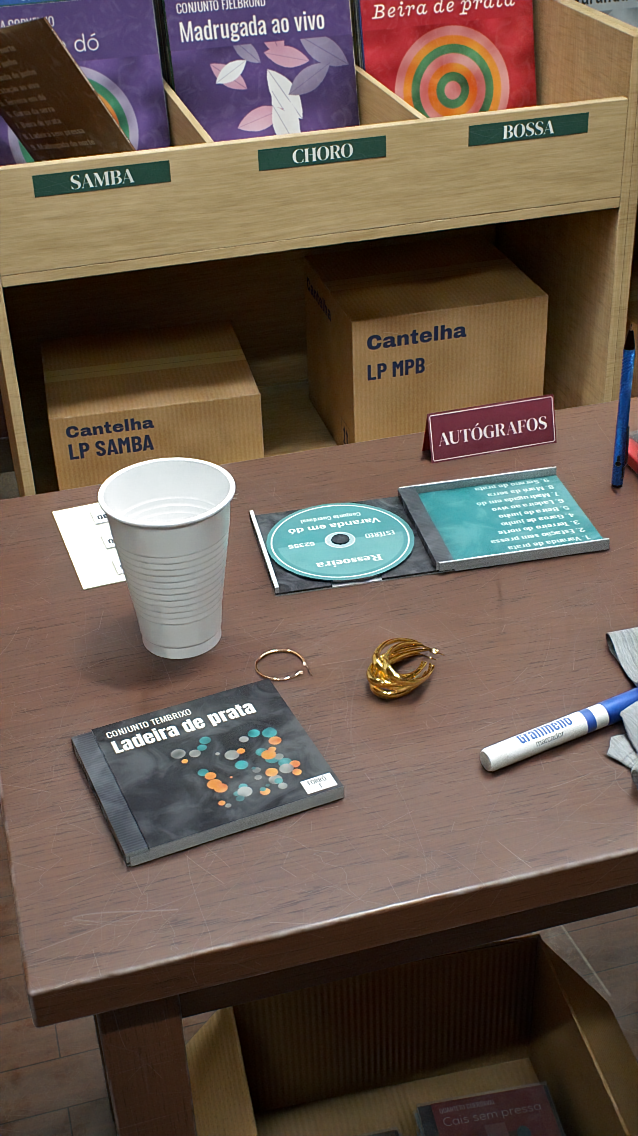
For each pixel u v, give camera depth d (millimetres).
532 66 2526
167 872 842
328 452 1283
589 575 1098
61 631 1057
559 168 2264
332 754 928
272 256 2768
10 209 2059
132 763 911
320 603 1077
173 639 1012
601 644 1021
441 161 2203
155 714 953
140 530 950
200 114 2396
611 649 1011
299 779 893
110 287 2710
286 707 955
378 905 814
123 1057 866
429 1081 1592
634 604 1062
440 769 912
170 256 2162
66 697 989
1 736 955
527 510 1178
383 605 1072
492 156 2222
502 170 2239
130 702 982
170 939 797
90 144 2155
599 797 885
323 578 1097
